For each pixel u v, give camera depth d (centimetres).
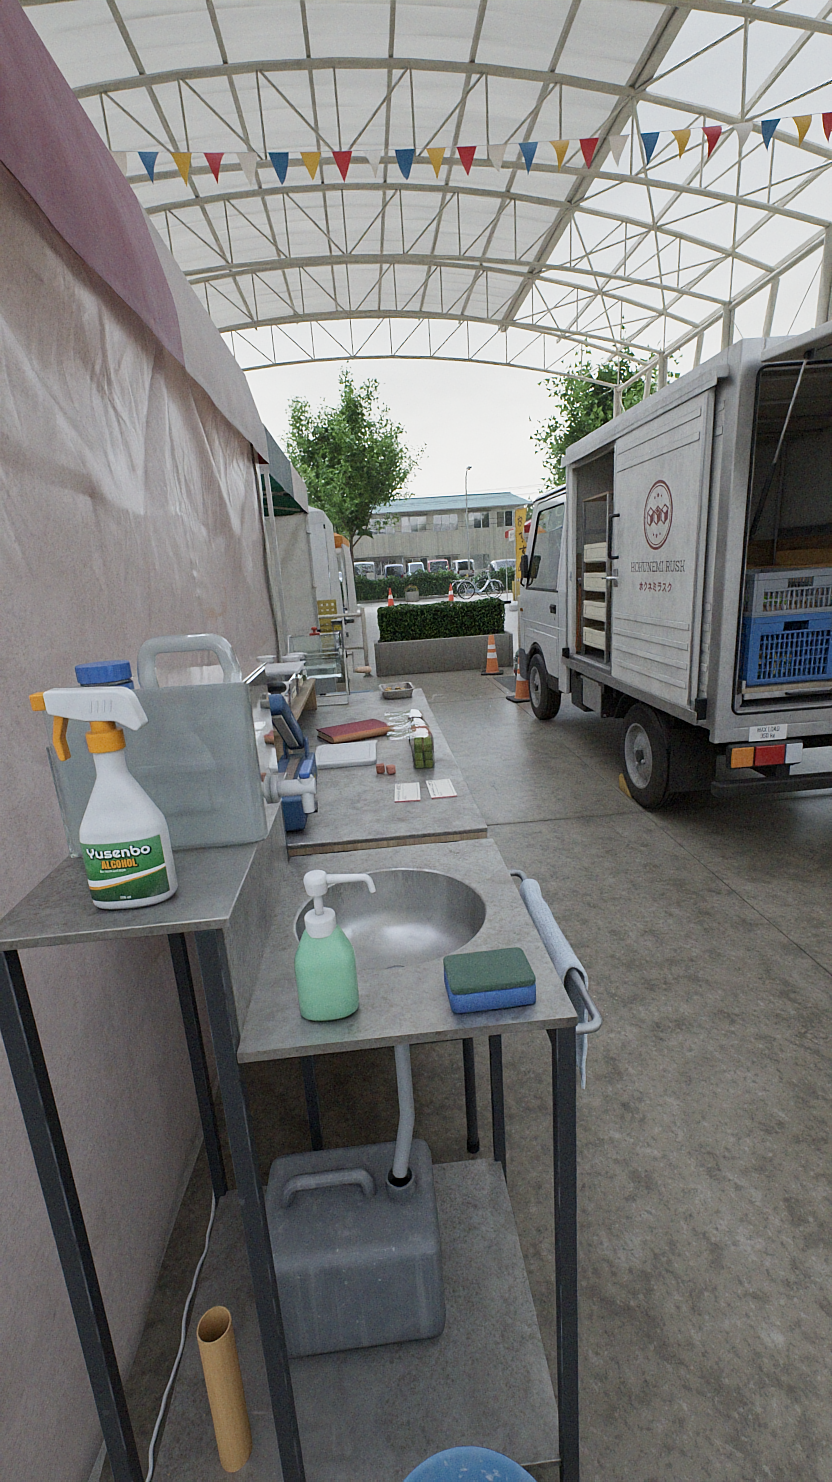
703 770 293.5
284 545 737.3
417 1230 97.8
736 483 227.3
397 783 145.9
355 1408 93.6
